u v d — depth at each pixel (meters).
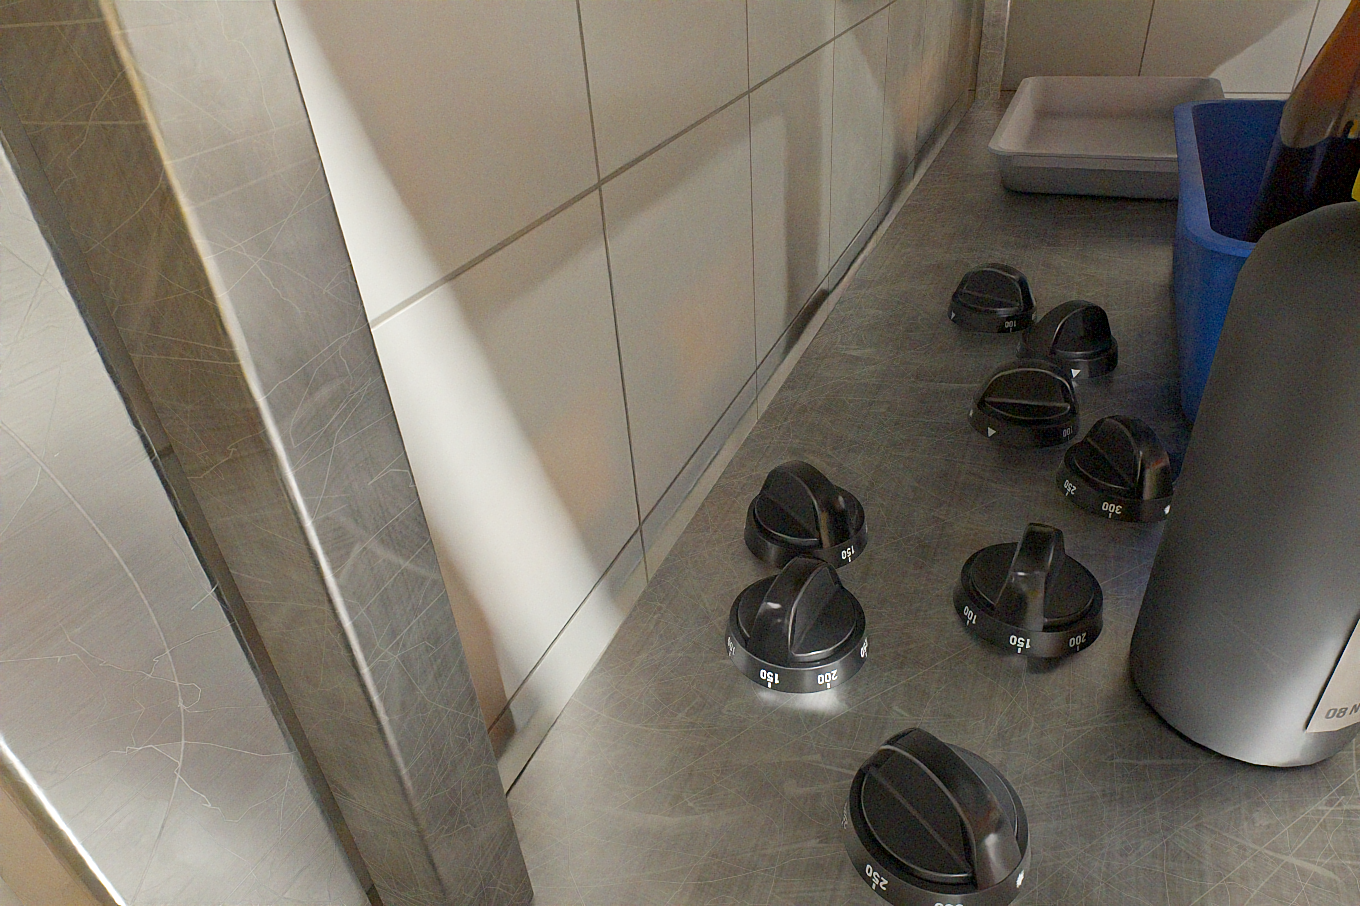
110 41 0.139
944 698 0.388
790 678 0.394
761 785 0.358
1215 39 1.247
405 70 0.278
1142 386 0.601
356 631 0.212
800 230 0.705
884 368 0.648
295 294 0.179
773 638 0.392
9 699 0.121
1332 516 0.284
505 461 0.367
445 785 0.259
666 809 0.352
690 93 0.474
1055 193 0.948
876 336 0.693
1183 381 0.563
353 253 0.271
